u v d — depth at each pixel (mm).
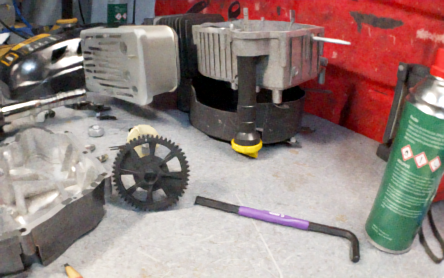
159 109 634
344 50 596
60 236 294
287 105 466
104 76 555
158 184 368
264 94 648
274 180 440
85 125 557
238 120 469
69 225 303
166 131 552
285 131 507
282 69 431
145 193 400
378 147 513
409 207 290
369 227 336
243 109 455
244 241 336
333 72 634
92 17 1266
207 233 345
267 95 646
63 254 301
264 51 424
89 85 602
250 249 326
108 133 535
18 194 321
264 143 507
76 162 393
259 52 422
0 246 243
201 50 523
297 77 457
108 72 542
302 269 303
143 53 471
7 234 248
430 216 364
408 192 286
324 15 604
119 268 294
